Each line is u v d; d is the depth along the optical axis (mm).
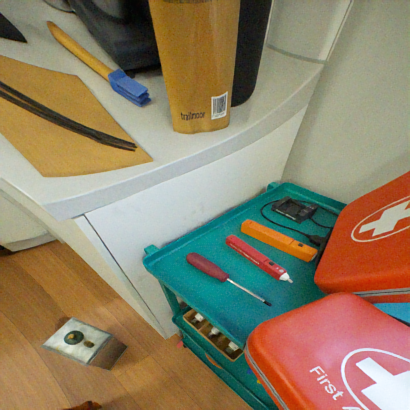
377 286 285
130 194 372
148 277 573
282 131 537
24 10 533
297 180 648
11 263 1404
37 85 441
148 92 504
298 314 265
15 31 490
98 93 478
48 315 1192
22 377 1018
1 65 443
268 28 577
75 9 538
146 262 426
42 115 400
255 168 553
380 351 234
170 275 421
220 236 486
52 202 310
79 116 425
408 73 483
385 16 489
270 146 538
